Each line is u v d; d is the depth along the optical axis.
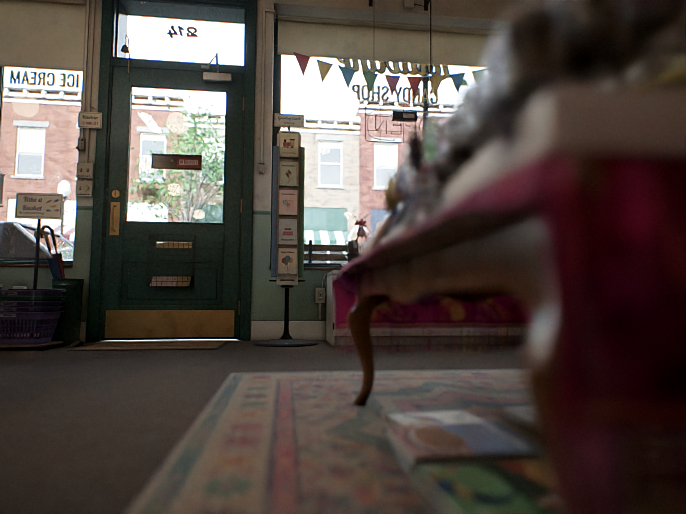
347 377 1.955
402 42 4.234
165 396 1.597
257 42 3.976
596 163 0.339
